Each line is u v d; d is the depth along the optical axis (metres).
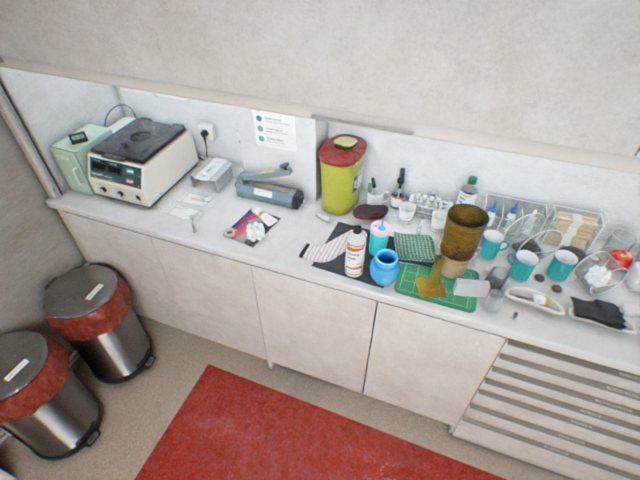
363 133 1.780
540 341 1.365
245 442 2.082
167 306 2.297
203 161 2.053
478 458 2.014
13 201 1.817
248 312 2.009
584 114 0.897
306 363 2.139
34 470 1.996
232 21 1.052
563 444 1.766
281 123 1.704
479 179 1.723
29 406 1.665
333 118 1.163
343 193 1.754
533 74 0.882
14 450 2.065
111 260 2.177
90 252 2.205
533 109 0.928
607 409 1.512
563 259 1.545
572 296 1.438
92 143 1.895
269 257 1.659
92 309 1.916
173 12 1.096
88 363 2.204
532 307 1.460
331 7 0.942
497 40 0.865
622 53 0.802
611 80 0.838
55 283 2.031
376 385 2.022
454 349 1.608
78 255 2.232
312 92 1.101
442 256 1.426
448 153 1.697
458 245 1.419
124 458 2.032
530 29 0.831
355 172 1.719
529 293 1.479
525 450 1.913
